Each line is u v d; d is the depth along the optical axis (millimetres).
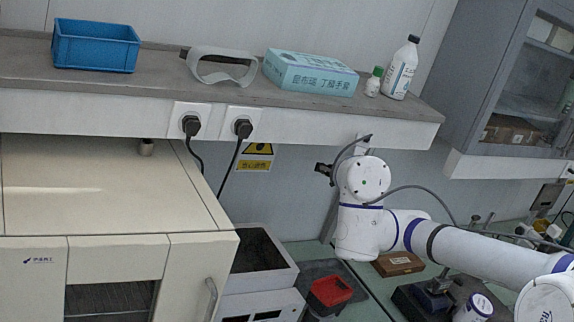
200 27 1256
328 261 1754
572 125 1841
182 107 1038
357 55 1528
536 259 861
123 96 974
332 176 1333
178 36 1242
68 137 1078
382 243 1161
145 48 1175
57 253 791
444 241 1059
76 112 944
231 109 1095
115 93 954
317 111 1218
